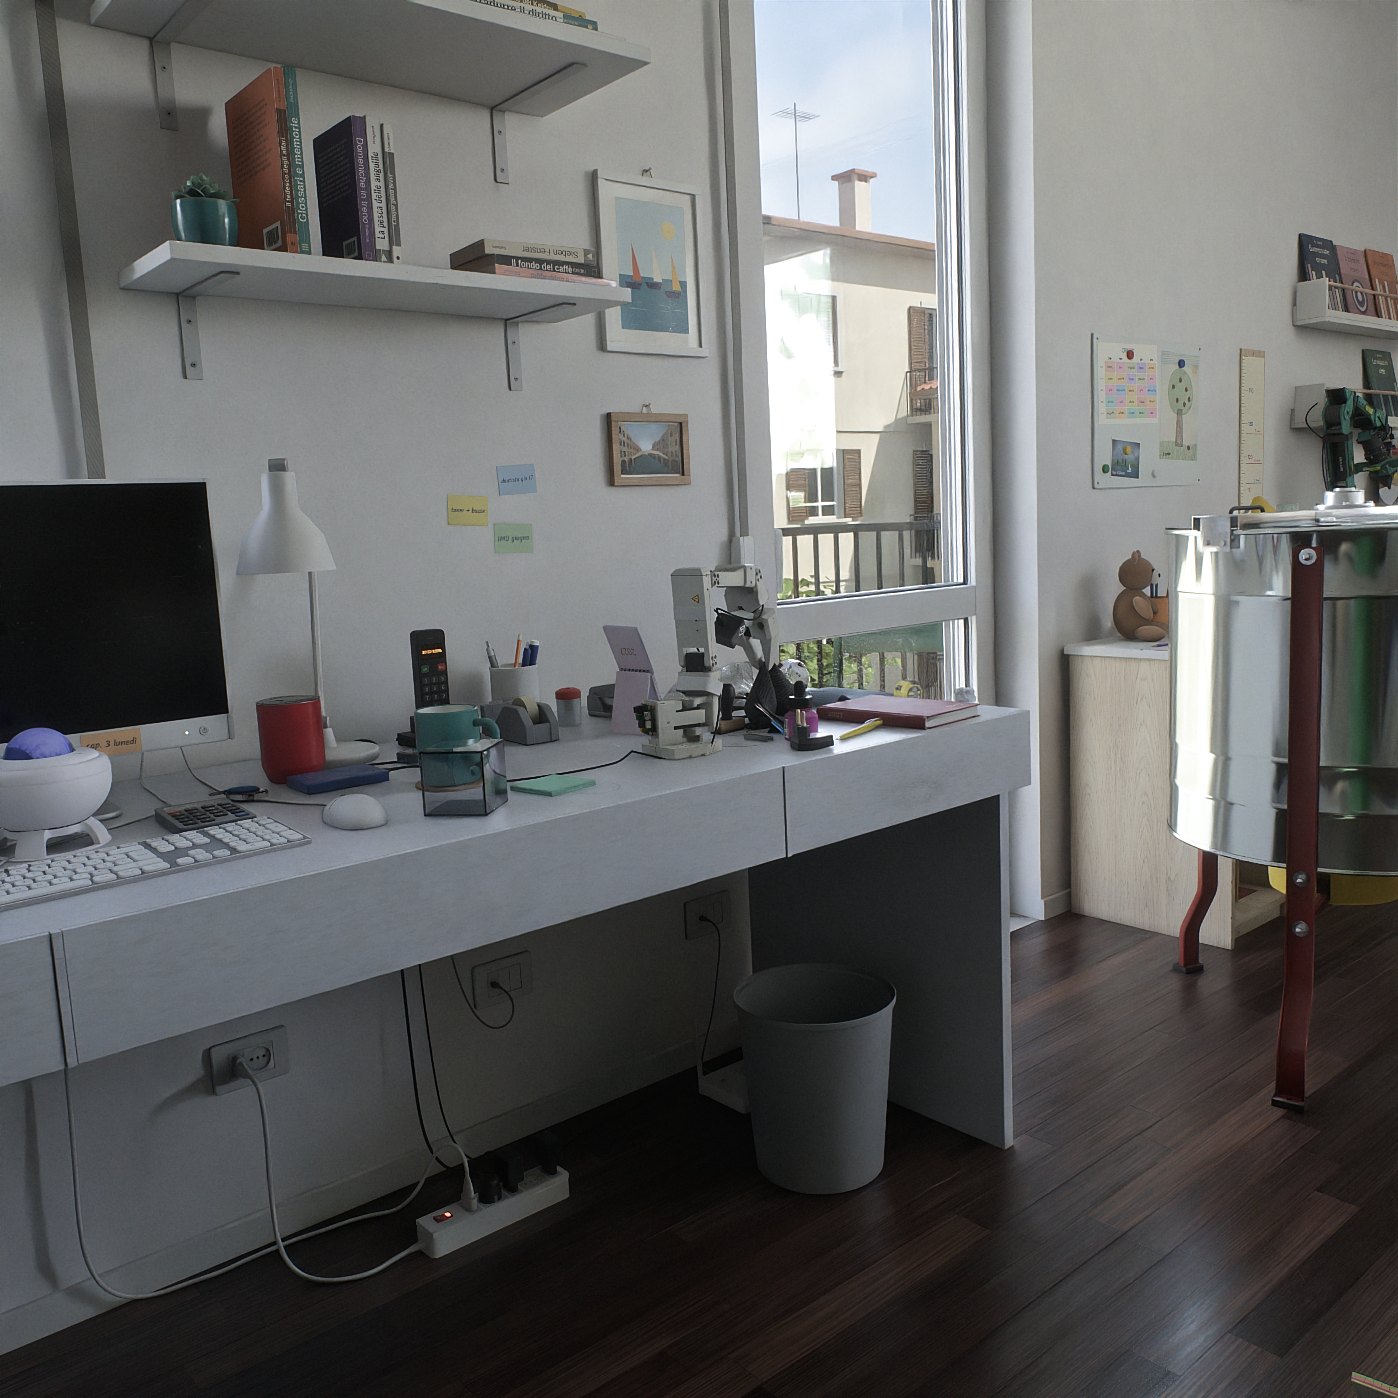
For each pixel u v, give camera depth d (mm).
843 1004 2169
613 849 1454
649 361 2293
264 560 1528
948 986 2151
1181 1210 1899
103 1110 1762
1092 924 3205
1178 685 2424
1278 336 3877
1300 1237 1815
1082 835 3253
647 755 1715
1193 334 3544
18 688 1476
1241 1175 1988
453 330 2028
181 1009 1141
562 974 2267
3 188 1598
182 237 1595
